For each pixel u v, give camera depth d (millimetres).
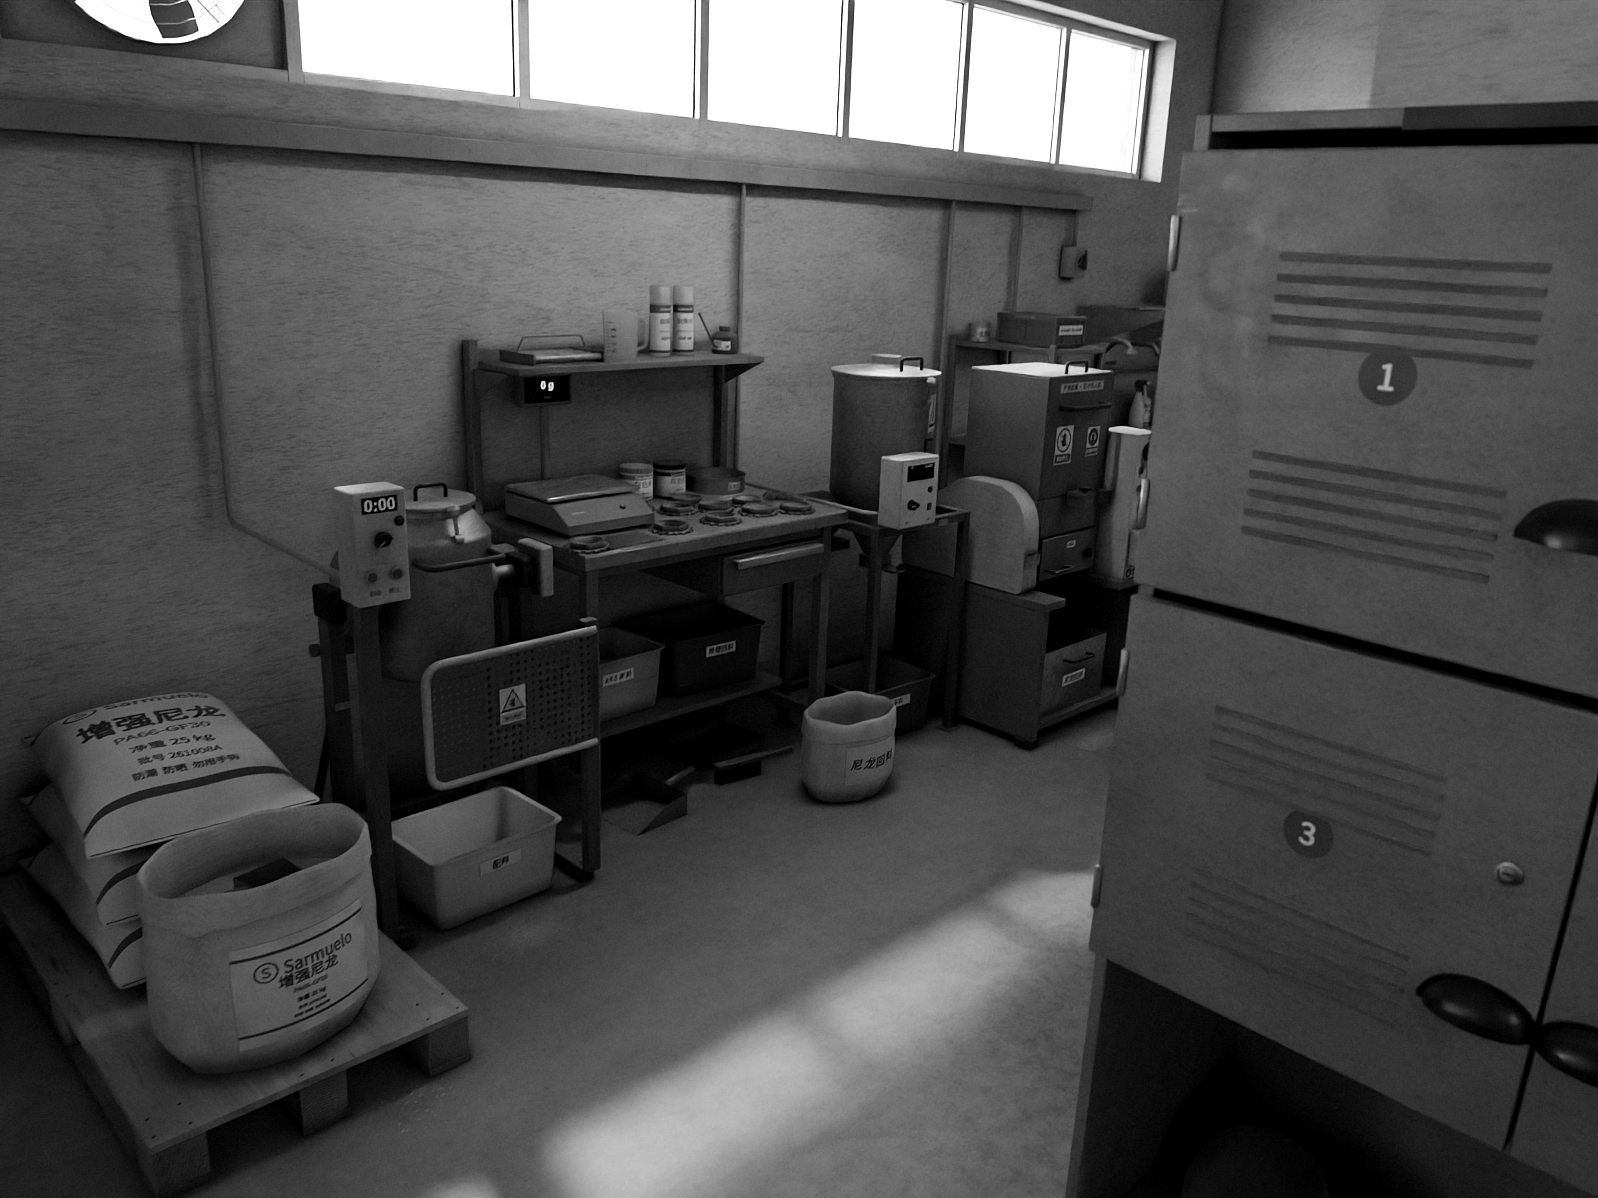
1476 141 1095
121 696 3067
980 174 4903
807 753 3765
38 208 2699
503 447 3671
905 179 4535
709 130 3926
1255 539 1145
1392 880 1108
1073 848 3567
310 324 3183
